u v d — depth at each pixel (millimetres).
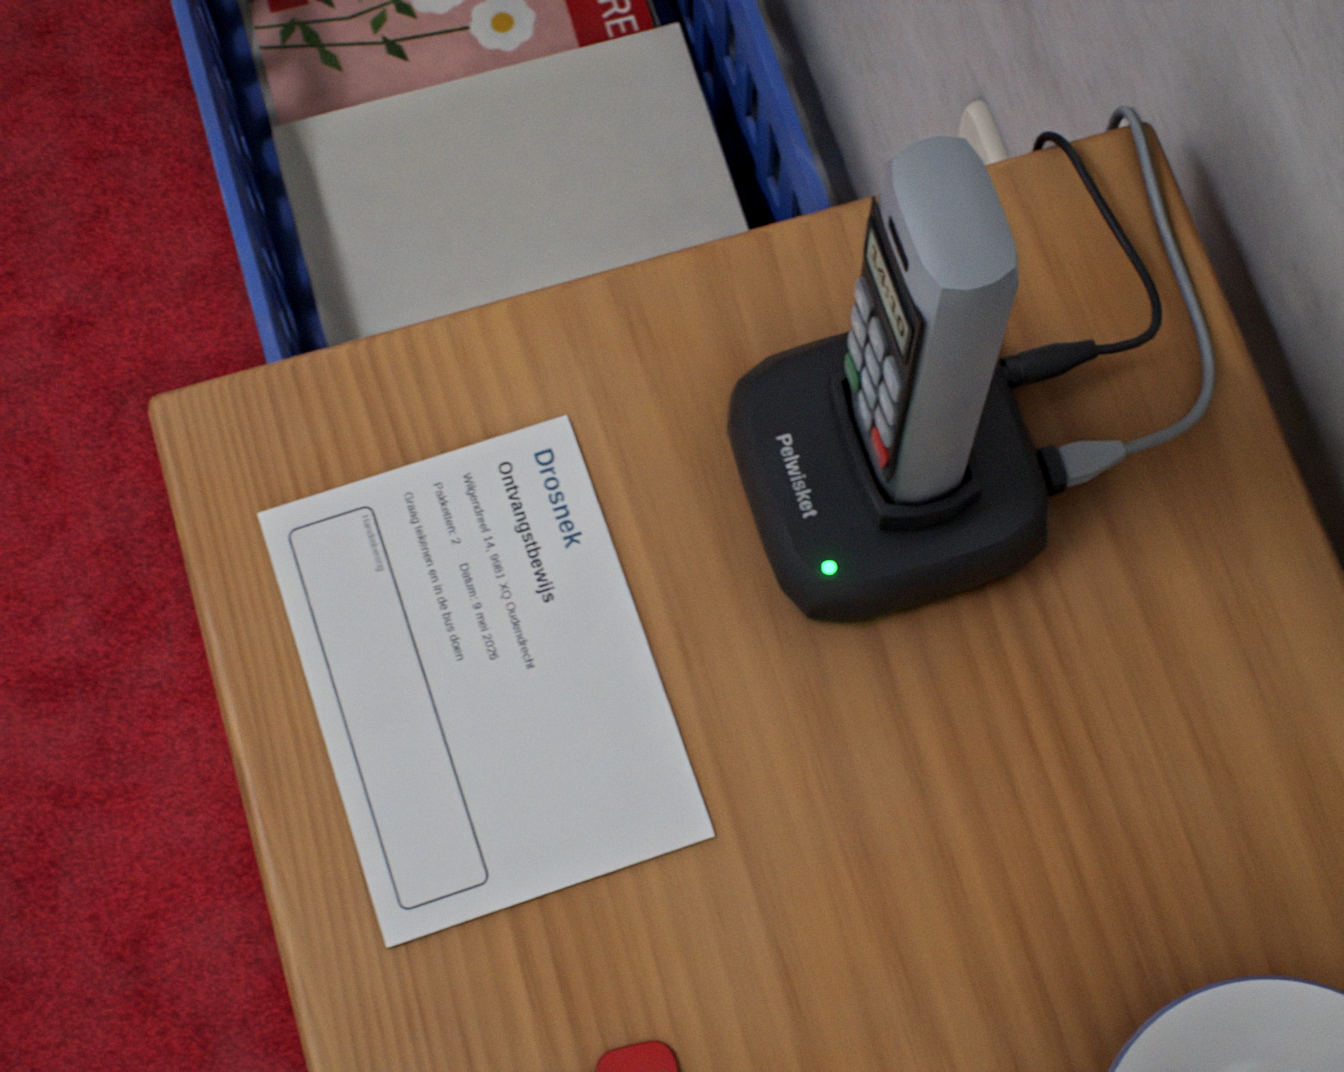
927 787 692
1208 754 695
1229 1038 652
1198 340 739
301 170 1470
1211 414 733
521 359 741
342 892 682
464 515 721
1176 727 698
